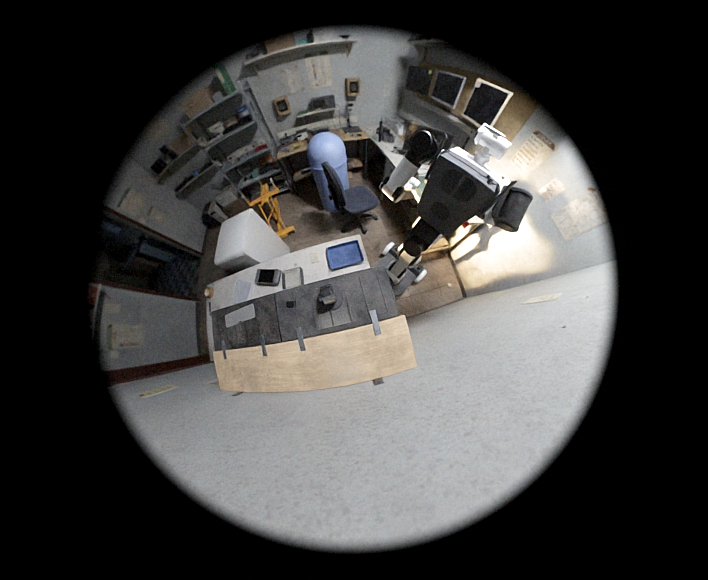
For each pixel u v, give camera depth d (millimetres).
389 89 898
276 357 329
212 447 92
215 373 511
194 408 180
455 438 88
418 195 998
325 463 96
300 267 933
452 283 1598
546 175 311
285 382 313
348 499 52
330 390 297
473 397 134
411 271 1478
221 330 352
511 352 178
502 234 817
